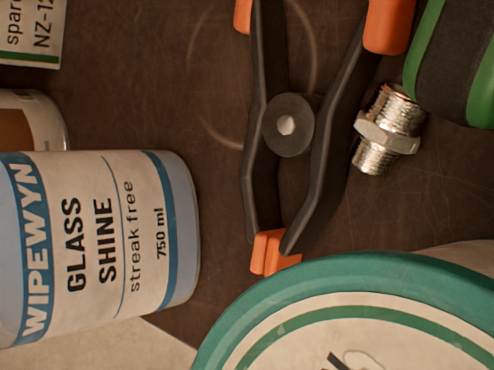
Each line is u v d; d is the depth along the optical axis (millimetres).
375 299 169
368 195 359
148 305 403
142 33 450
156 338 1696
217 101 416
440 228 337
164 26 438
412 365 164
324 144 345
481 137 323
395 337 166
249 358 193
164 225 404
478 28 249
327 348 178
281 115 360
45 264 343
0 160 340
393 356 167
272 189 387
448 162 333
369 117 325
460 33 253
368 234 360
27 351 2016
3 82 544
